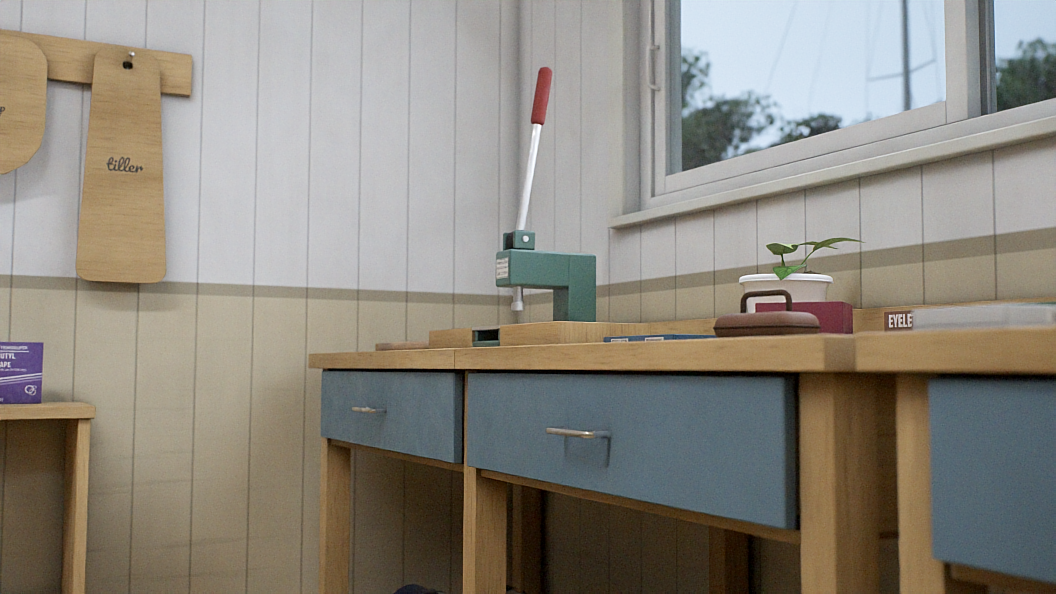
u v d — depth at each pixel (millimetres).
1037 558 824
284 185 2679
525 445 1586
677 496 1243
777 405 1095
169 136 2556
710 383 1196
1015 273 1553
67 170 2447
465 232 2904
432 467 2821
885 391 1101
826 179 1866
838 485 1047
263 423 2621
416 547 2788
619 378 1363
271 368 2638
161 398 2514
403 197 2826
